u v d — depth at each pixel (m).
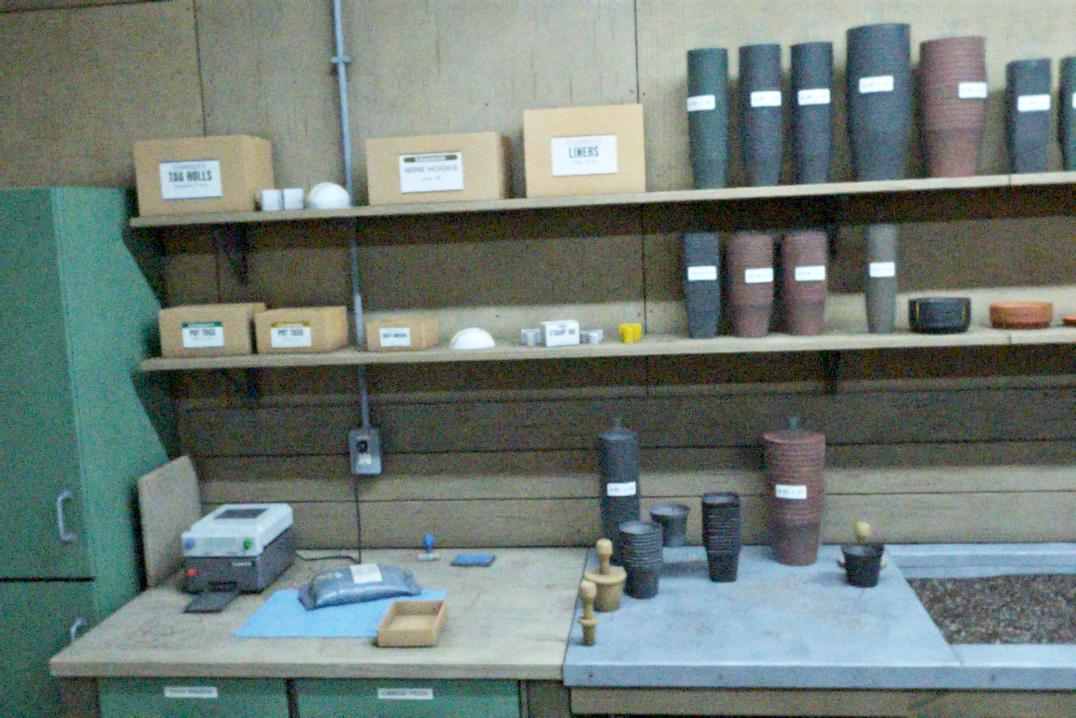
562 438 2.937
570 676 2.204
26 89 2.997
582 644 2.294
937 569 2.791
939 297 2.694
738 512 2.602
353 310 2.978
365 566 2.710
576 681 2.204
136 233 2.874
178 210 2.756
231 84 2.928
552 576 2.740
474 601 2.585
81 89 2.979
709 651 2.227
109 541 2.690
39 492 2.596
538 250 2.895
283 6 2.882
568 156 2.631
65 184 3.023
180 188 2.747
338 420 3.004
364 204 2.932
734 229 2.827
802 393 2.858
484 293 2.928
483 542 3.006
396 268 2.947
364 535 3.044
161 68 2.944
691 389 2.899
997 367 2.799
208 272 3.011
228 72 2.924
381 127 2.897
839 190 2.541
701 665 2.169
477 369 2.960
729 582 2.634
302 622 2.490
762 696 2.198
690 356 2.887
